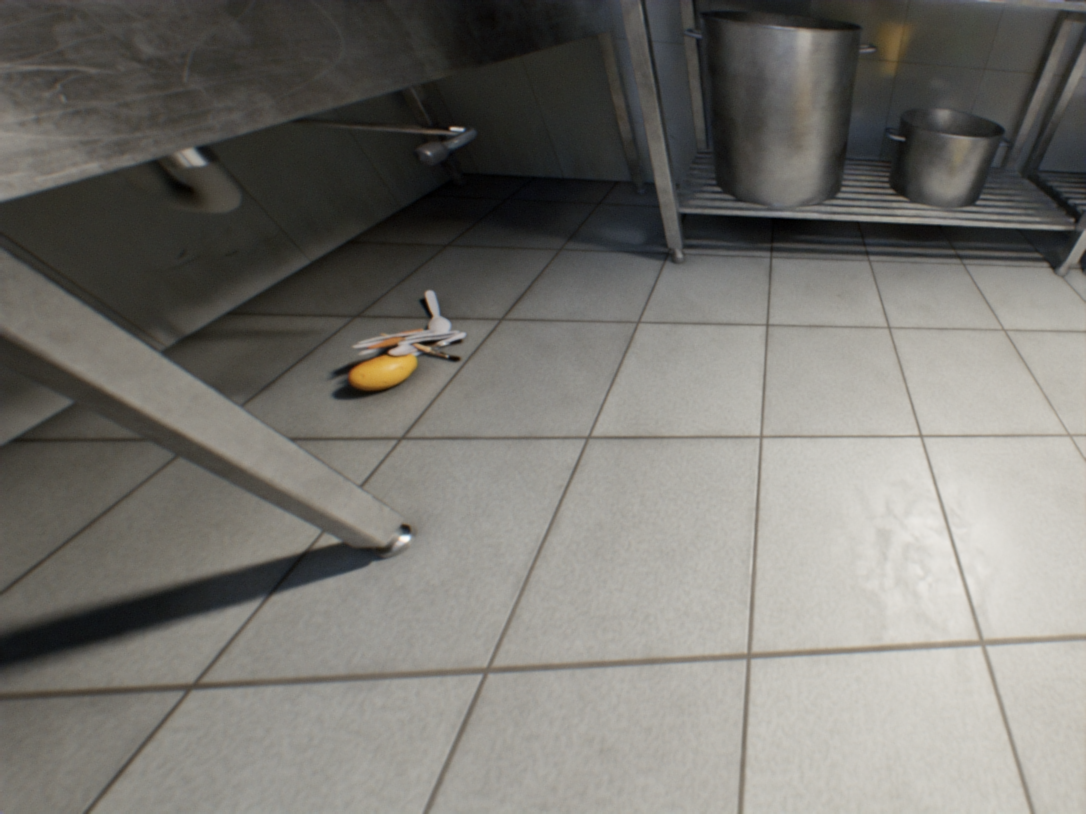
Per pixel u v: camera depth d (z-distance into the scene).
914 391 0.800
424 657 0.446
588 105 1.298
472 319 0.860
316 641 0.450
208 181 0.565
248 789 0.369
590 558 0.533
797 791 0.393
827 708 0.440
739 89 0.888
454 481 0.596
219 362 0.726
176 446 0.334
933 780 0.405
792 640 0.483
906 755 0.417
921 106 1.353
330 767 0.382
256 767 0.379
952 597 0.530
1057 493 0.655
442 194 1.283
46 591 0.465
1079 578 0.560
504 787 0.381
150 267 0.720
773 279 1.061
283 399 0.678
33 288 0.257
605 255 1.087
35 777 0.365
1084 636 0.508
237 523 0.532
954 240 1.311
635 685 0.442
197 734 0.391
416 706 0.417
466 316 0.866
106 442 0.601
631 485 0.612
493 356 0.786
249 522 0.534
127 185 0.693
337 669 0.434
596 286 0.980
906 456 0.686
